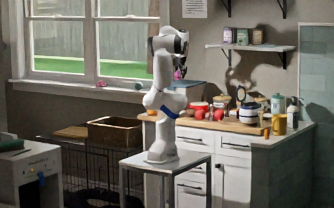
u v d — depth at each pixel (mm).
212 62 4736
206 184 3979
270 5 4394
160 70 3718
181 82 4626
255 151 3842
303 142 4200
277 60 4429
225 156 4180
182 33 4181
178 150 4045
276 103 4323
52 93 5718
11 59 5961
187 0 4774
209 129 4221
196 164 3821
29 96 5918
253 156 3855
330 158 4295
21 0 5885
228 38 4538
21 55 5950
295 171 4135
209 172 3953
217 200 4268
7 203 2888
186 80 4714
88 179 5644
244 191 4145
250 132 4018
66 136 4978
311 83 4296
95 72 5528
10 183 2852
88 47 5522
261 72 4515
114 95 5306
